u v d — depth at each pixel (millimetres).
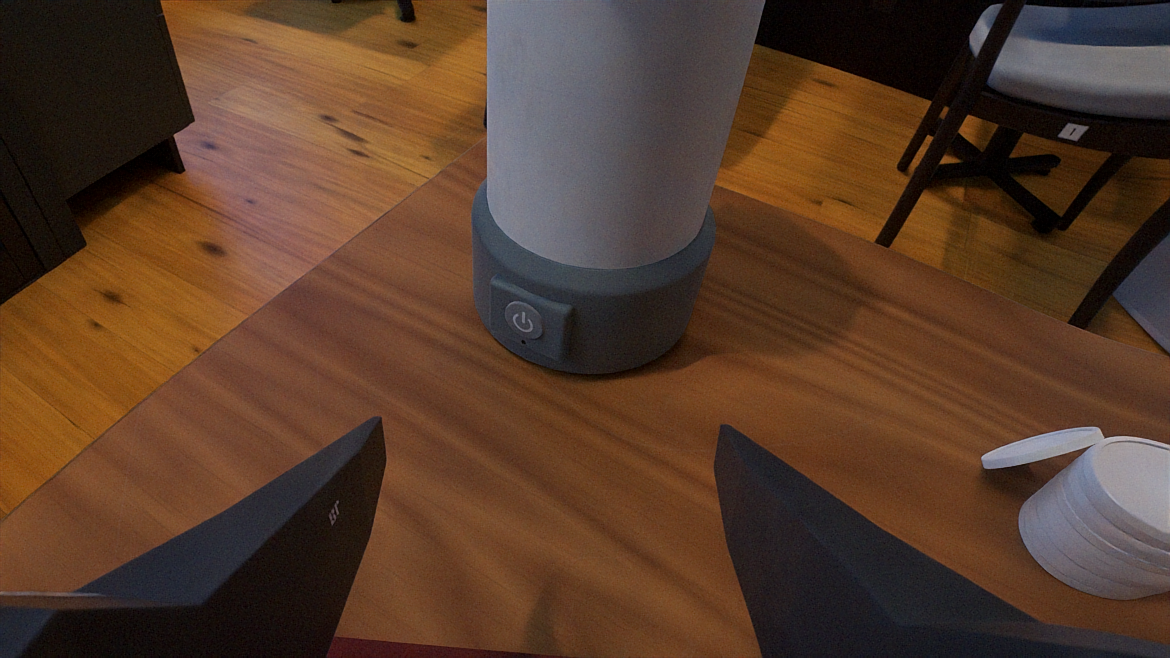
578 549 211
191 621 71
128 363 1219
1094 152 1885
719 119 194
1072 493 198
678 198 207
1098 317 1405
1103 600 204
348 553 111
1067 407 257
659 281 225
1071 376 268
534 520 218
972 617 69
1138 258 1198
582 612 198
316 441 235
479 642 192
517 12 174
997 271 1492
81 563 201
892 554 82
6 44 1158
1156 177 1789
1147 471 194
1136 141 1131
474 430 240
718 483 123
